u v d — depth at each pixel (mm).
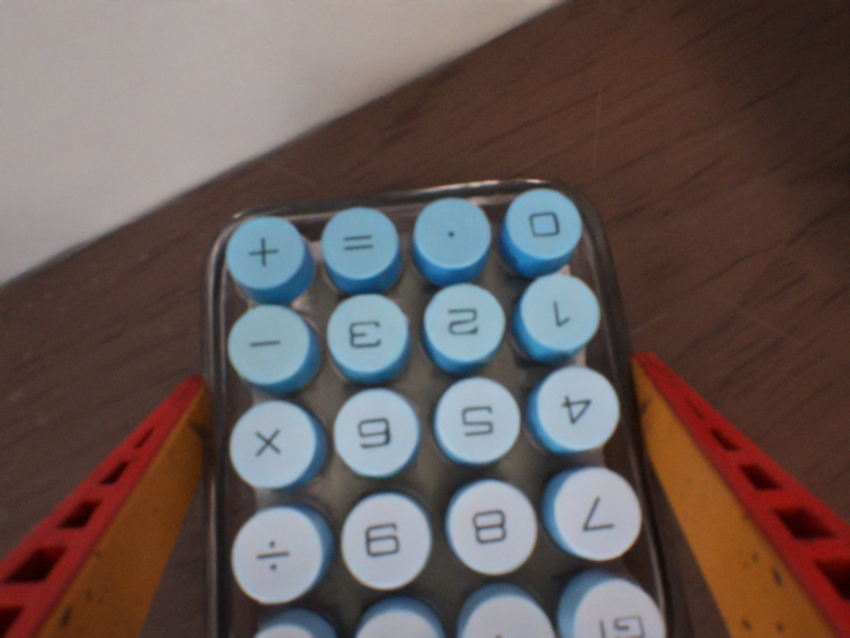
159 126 135
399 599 111
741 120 164
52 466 135
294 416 112
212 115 141
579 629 103
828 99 167
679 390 112
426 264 125
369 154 159
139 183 147
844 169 161
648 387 116
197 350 143
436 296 120
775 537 77
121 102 123
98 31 108
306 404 123
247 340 116
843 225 156
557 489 111
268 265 121
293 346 116
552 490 114
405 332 117
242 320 118
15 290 147
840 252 154
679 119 164
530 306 119
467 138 161
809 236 155
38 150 122
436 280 129
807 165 161
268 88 143
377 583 105
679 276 151
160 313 146
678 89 167
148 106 128
